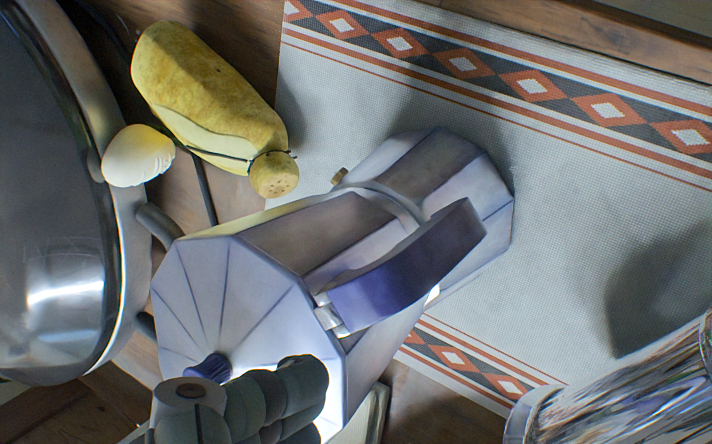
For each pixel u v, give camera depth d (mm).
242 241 263
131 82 545
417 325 473
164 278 294
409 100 414
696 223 349
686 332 286
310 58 442
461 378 468
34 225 483
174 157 496
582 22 345
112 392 738
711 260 352
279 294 257
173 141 501
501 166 397
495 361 448
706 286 358
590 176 370
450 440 495
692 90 328
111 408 787
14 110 464
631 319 387
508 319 431
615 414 297
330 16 423
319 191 478
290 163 447
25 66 463
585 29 345
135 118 557
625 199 364
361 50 419
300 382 150
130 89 548
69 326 534
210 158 457
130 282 532
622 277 381
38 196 477
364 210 320
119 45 529
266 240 269
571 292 401
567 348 416
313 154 469
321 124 456
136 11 513
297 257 265
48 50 472
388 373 505
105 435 755
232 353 270
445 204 356
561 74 359
